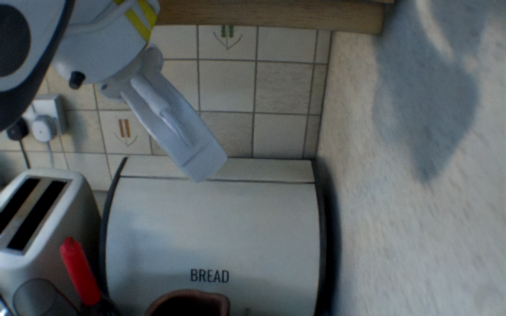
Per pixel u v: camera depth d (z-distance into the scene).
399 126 0.361
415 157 0.322
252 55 0.688
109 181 0.856
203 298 0.437
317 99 0.737
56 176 0.604
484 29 0.207
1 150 0.809
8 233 0.479
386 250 0.381
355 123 0.520
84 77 0.241
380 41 0.413
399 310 0.329
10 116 0.155
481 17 0.209
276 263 0.557
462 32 0.236
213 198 0.599
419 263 0.300
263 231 0.570
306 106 0.746
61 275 0.502
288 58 0.690
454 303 0.234
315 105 0.744
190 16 0.368
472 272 0.217
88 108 0.747
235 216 0.580
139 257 0.554
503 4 0.183
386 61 0.396
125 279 0.553
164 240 0.561
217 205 0.591
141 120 0.259
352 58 0.535
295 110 0.751
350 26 0.372
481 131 0.217
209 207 0.588
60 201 0.550
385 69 0.400
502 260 0.185
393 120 0.378
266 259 0.557
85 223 0.589
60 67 0.234
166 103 0.238
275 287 0.556
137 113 0.262
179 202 0.592
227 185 0.622
